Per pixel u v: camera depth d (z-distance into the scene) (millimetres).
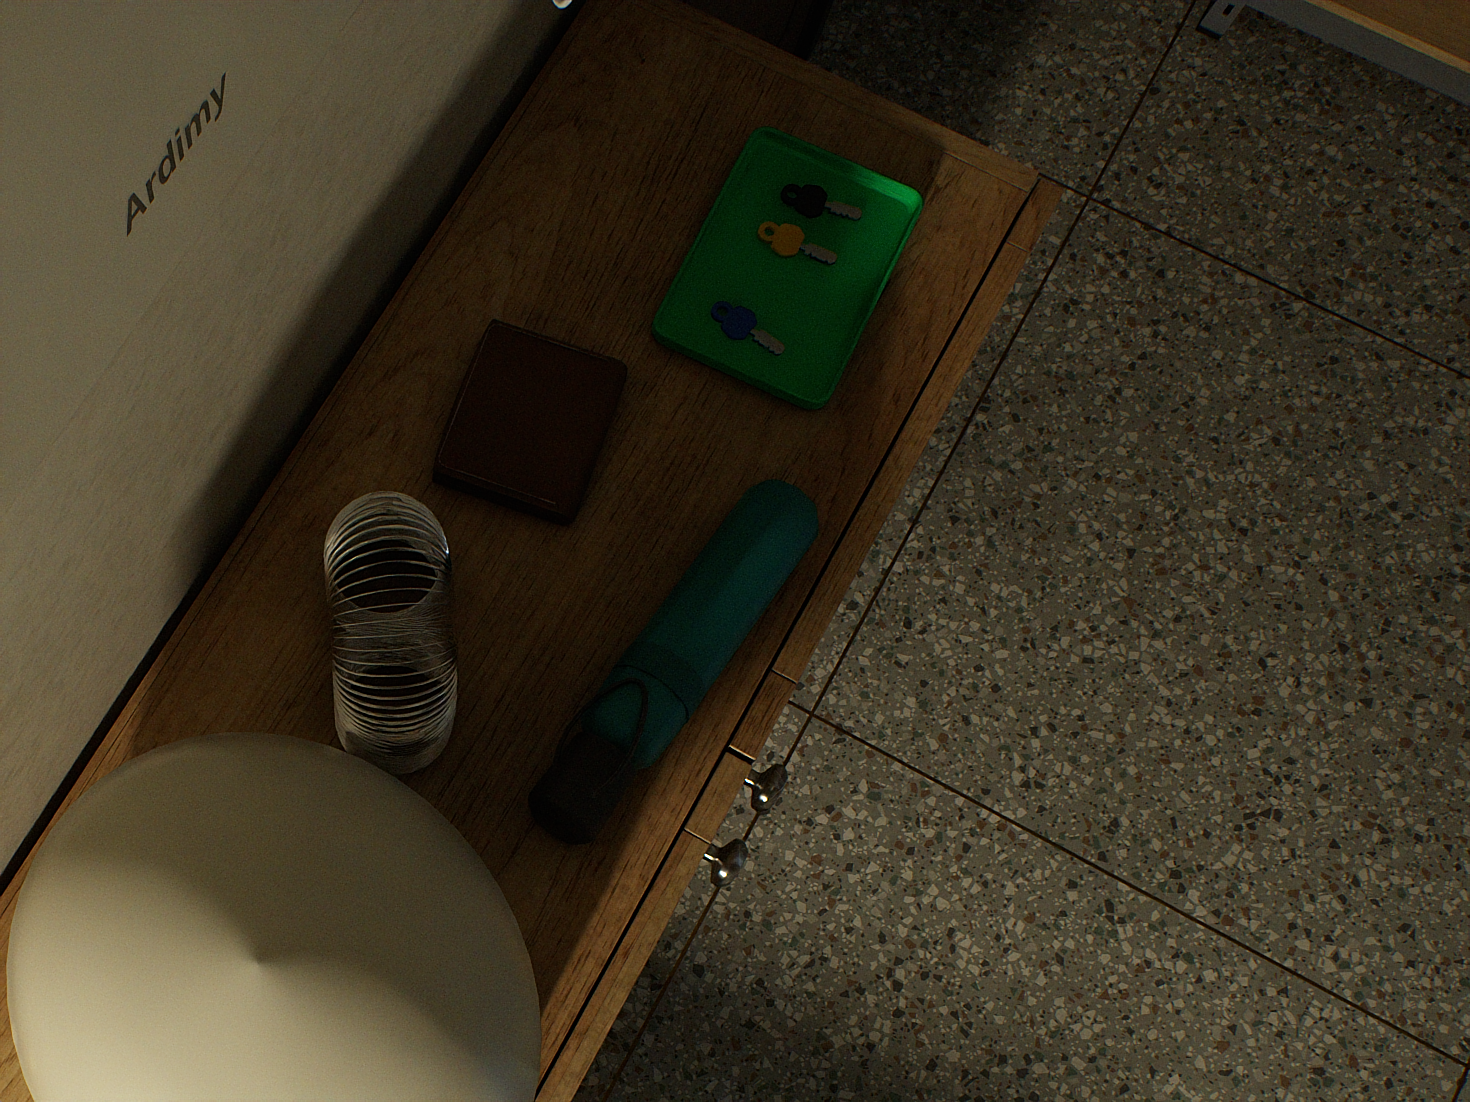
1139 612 1941
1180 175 2101
